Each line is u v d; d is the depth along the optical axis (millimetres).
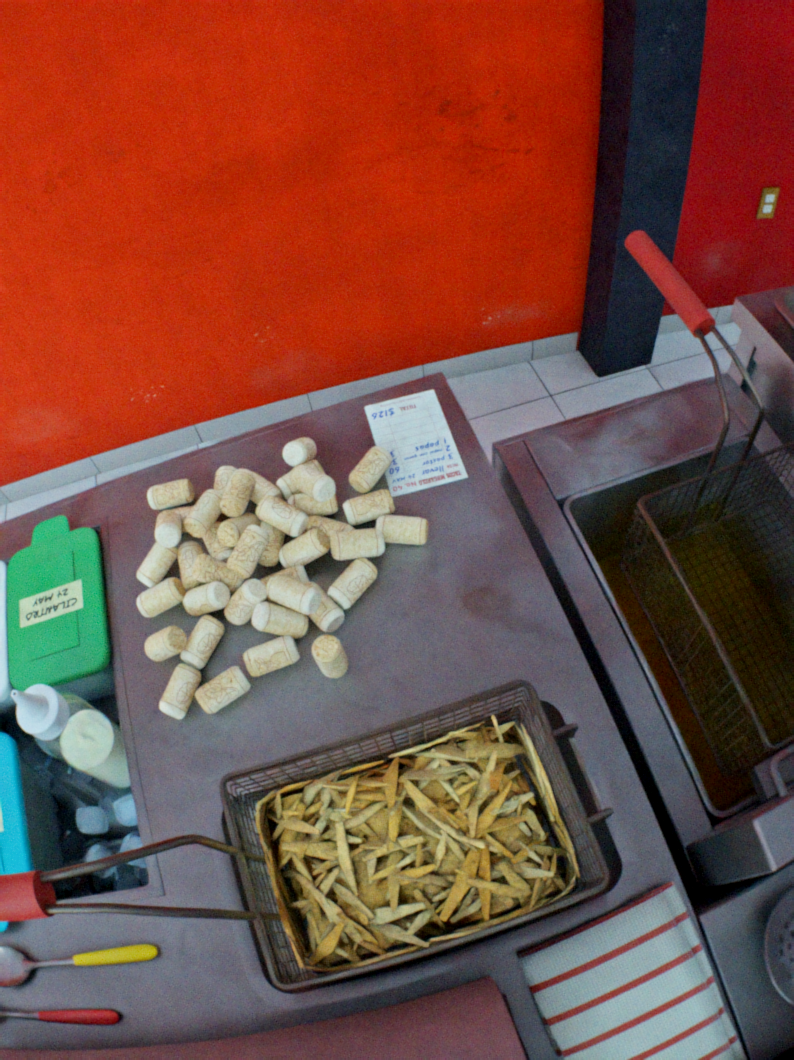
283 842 438
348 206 1483
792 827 368
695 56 1140
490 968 424
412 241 1606
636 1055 351
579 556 681
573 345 2028
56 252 1365
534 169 1487
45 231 1310
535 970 402
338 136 1323
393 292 1728
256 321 1701
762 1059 339
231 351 1761
